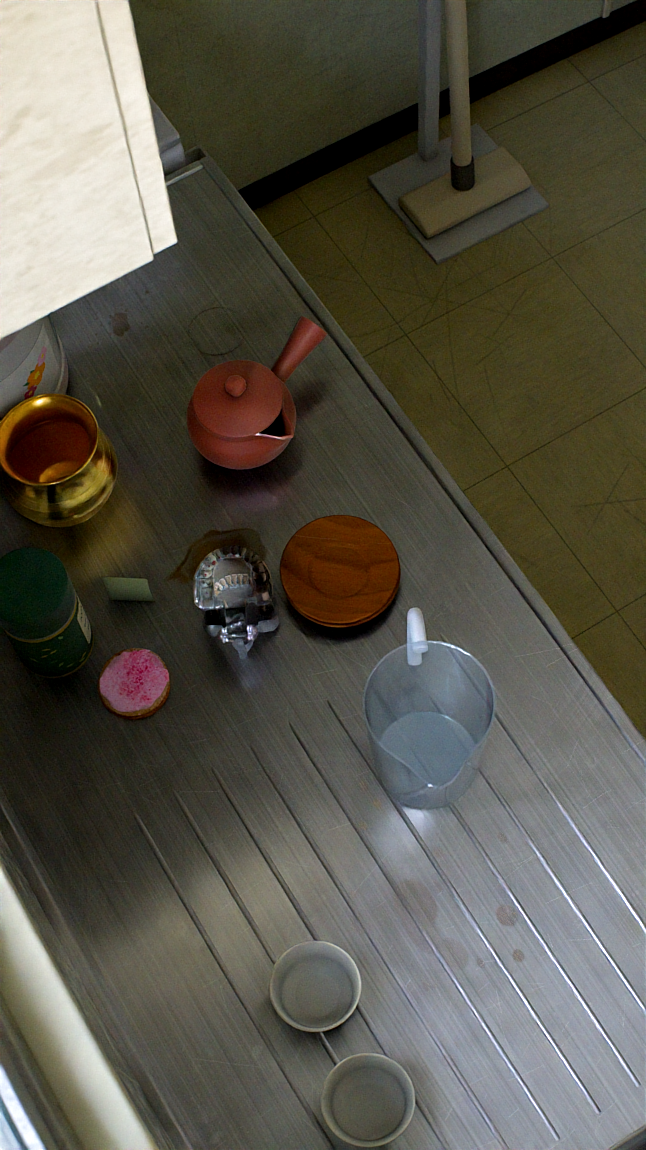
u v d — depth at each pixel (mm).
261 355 1632
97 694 1473
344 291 2660
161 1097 1219
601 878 1369
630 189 2729
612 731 1430
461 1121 1282
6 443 1483
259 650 1485
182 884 1388
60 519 1494
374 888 1377
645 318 2605
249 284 1674
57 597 1372
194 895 1382
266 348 1636
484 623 1485
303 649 1483
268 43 2428
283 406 1525
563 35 2817
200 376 1625
